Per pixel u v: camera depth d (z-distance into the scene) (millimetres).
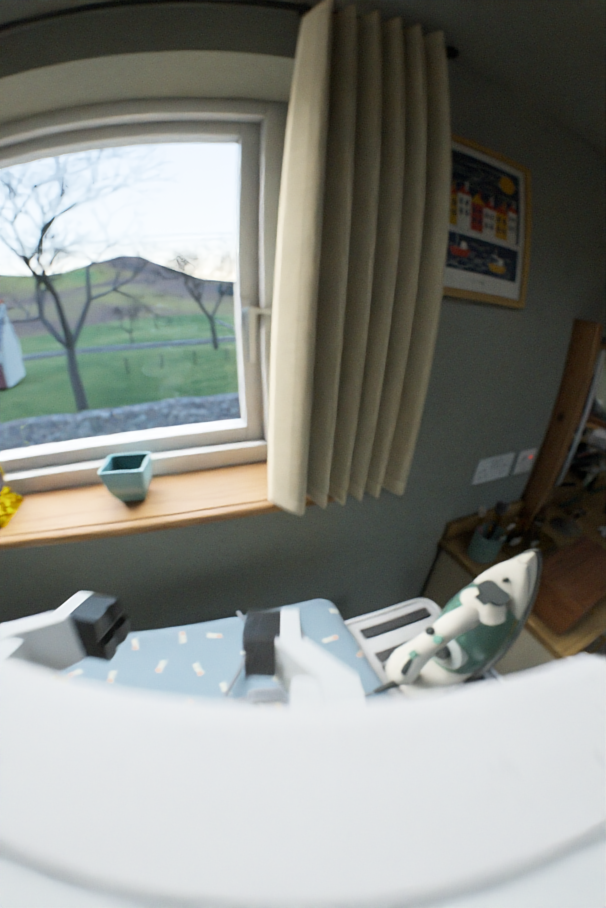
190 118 363
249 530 668
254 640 74
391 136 279
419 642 337
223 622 521
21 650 52
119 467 640
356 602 959
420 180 319
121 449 697
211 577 703
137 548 600
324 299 421
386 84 224
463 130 359
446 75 197
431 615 549
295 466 531
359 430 565
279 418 510
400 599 1050
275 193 495
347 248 355
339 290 391
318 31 137
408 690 382
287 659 68
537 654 582
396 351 483
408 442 579
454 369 634
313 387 511
